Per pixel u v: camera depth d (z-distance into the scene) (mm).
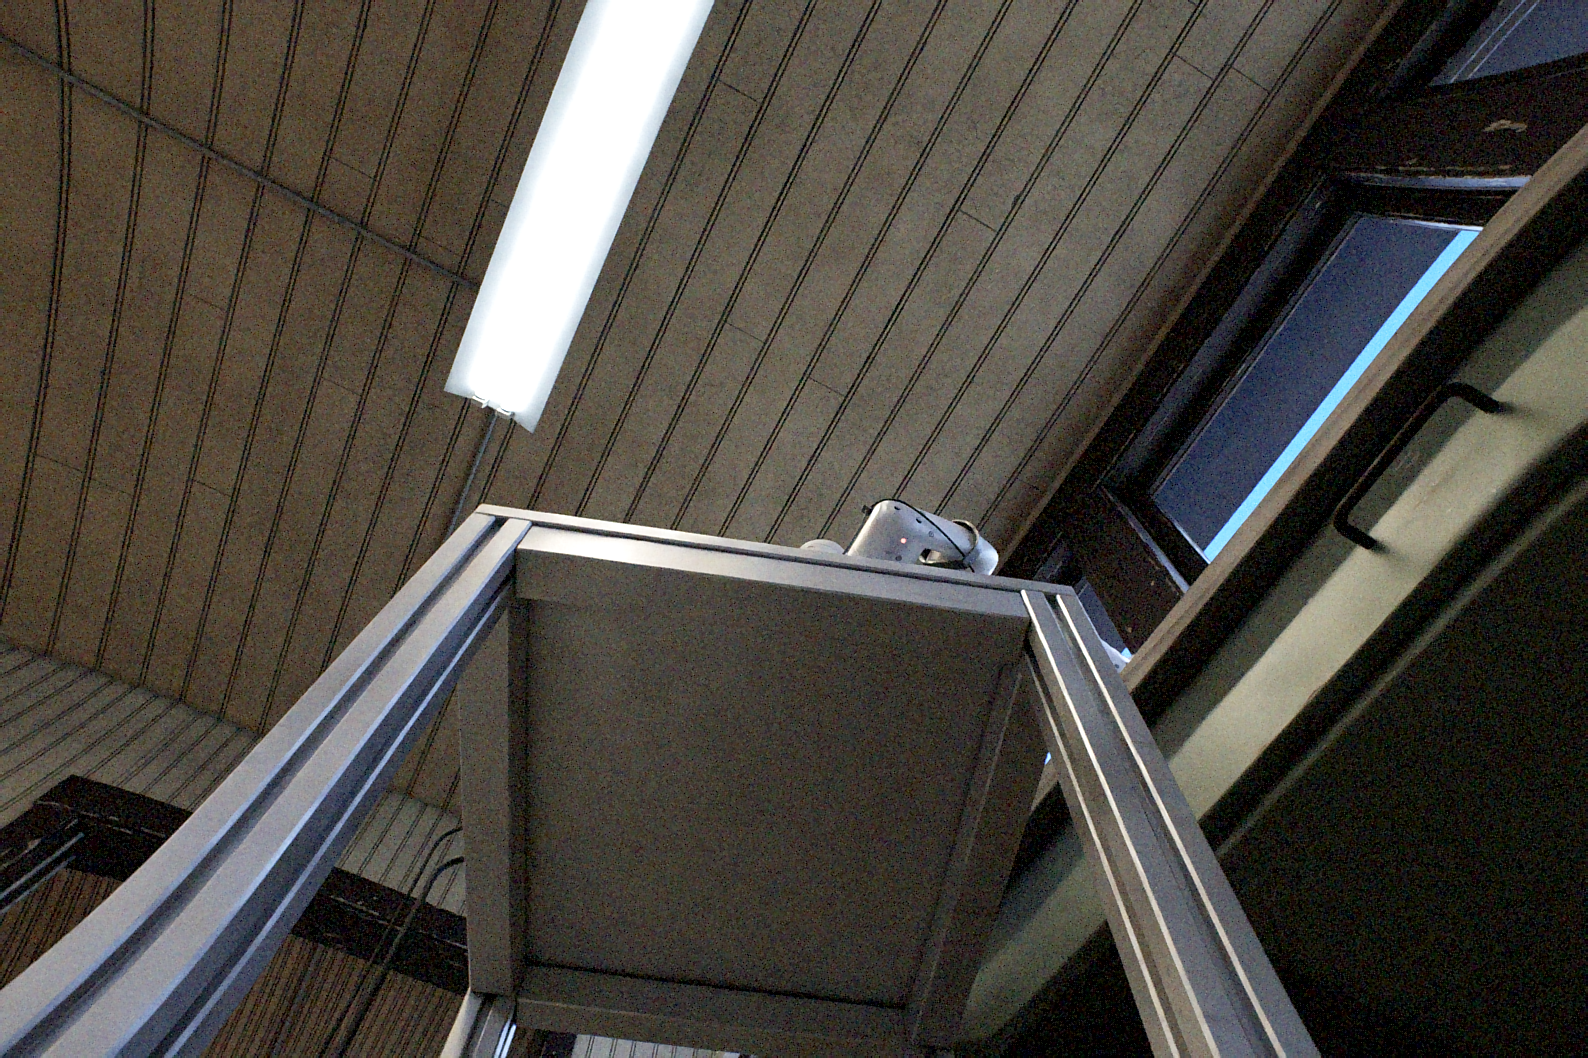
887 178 2224
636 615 610
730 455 2546
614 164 2037
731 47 2111
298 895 329
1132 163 2197
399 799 3085
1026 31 2080
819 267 2319
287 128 2202
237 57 2140
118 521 2679
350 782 362
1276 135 2160
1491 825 606
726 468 2563
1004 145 2186
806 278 2331
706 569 558
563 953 753
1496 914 640
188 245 2328
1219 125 2154
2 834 2424
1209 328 2162
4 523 2690
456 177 2244
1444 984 671
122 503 2653
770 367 2434
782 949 745
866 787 669
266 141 2215
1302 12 2052
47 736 2681
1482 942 652
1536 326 558
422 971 2777
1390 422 623
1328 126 2059
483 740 611
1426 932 650
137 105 2196
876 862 701
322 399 2502
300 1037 3694
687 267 2338
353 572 2740
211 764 2837
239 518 2666
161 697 2949
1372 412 620
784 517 2624
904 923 729
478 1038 694
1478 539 533
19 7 2138
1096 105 2142
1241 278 2120
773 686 633
